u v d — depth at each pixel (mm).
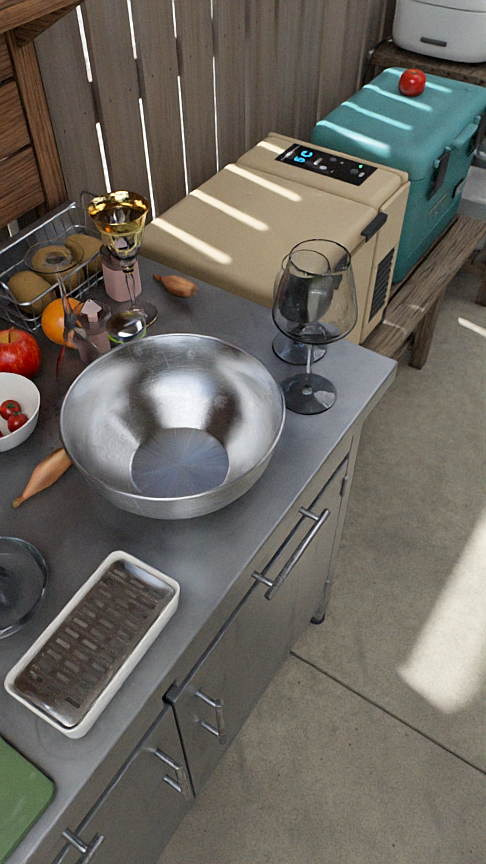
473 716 1504
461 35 1921
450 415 2094
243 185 1421
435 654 1597
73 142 1249
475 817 1374
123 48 1256
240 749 1463
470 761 1444
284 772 1432
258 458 856
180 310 1106
